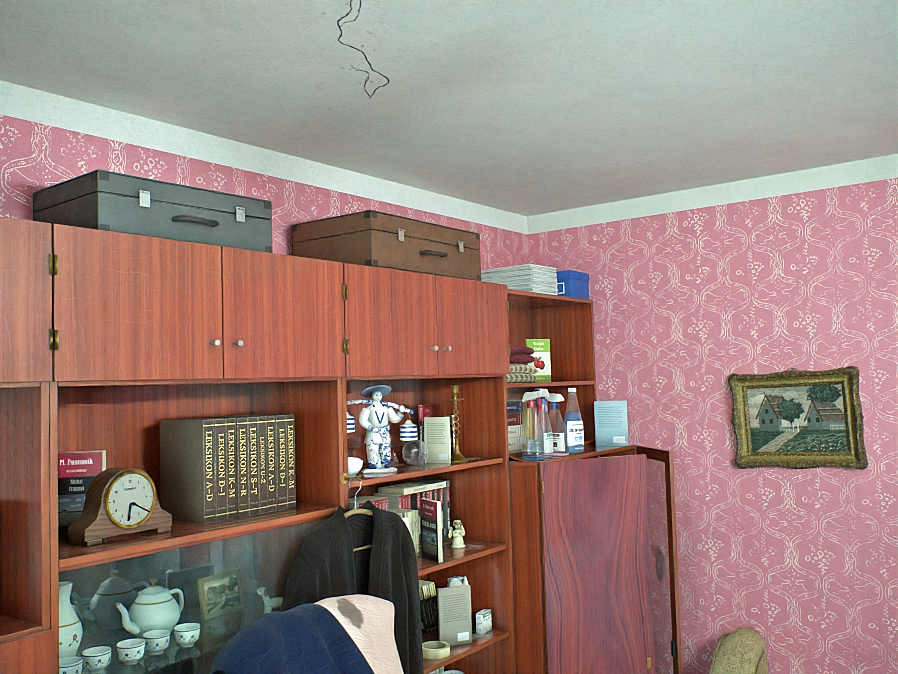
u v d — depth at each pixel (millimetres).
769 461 3423
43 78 2180
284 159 2947
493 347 3116
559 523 3129
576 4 1838
